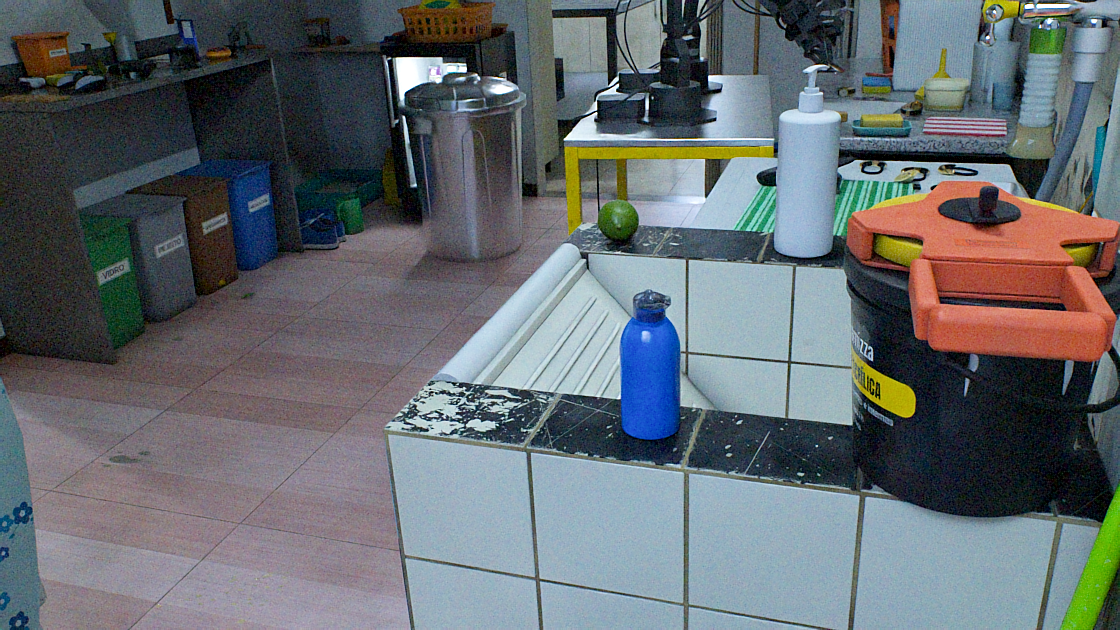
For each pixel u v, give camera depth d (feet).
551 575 3.067
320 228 14.119
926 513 2.568
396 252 13.758
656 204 15.416
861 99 7.958
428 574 3.239
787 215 4.295
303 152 16.363
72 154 11.633
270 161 13.338
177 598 6.782
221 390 9.849
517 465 2.937
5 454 5.173
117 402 9.703
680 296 4.514
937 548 2.599
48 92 10.059
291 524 7.564
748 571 2.822
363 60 16.198
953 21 7.898
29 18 10.894
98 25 11.862
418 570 3.246
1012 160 8.034
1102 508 2.473
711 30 14.227
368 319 11.451
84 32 11.662
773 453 2.801
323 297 12.208
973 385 2.283
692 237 4.691
